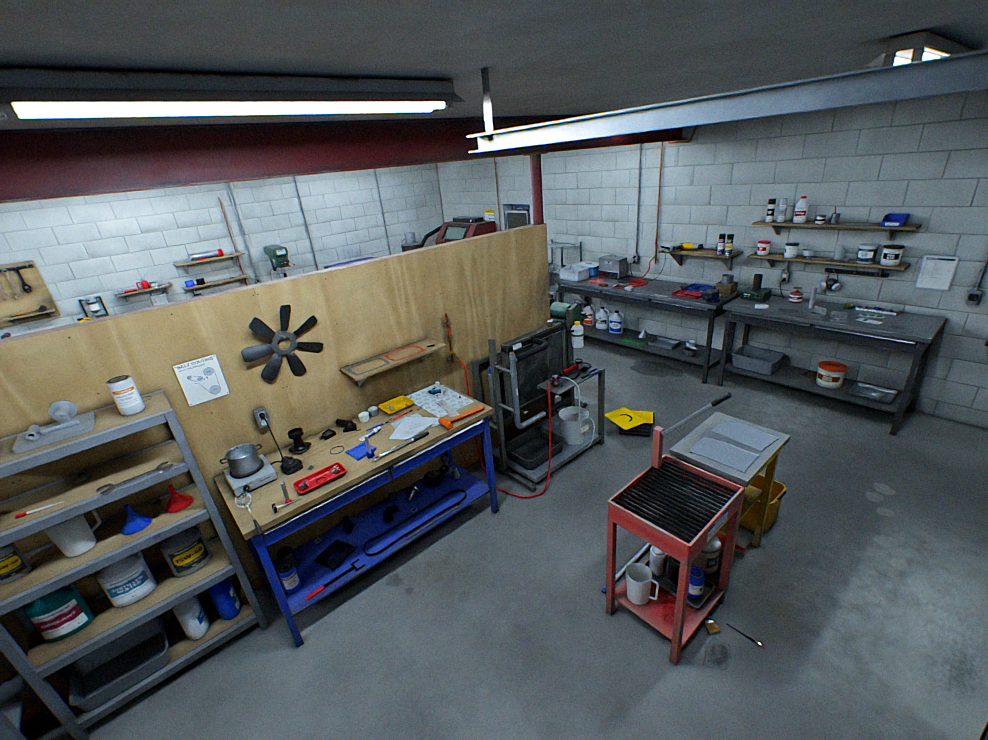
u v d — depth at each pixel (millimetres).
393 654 2539
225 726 2278
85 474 2206
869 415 4211
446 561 3102
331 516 3266
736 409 4506
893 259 3839
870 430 4004
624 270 5901
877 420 4130
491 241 3557
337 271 2831
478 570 3009
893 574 2712
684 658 2379
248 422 2720
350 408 3138
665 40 1379
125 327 2225
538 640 2538
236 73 1267
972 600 2523
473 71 1563
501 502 3587
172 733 2270
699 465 2508
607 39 1295
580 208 6236
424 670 2443
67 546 2115
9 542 1884
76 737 2238
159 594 2406
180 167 2238
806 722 2074
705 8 1084
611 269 5899
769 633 2458
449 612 2746
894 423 3878
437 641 2585
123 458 2330
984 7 1358
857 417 4200
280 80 1316
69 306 5563
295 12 850
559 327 3840
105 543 2210
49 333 2054
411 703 2298
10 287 5185
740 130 4500
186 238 6143
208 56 1077
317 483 2522
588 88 2266
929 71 785
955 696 2114
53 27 807
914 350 3613
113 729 2312
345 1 820
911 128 3615
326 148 2647
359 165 2795
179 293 6257
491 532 3307
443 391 3388
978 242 3551
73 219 5387
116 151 2074
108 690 2303
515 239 3712
